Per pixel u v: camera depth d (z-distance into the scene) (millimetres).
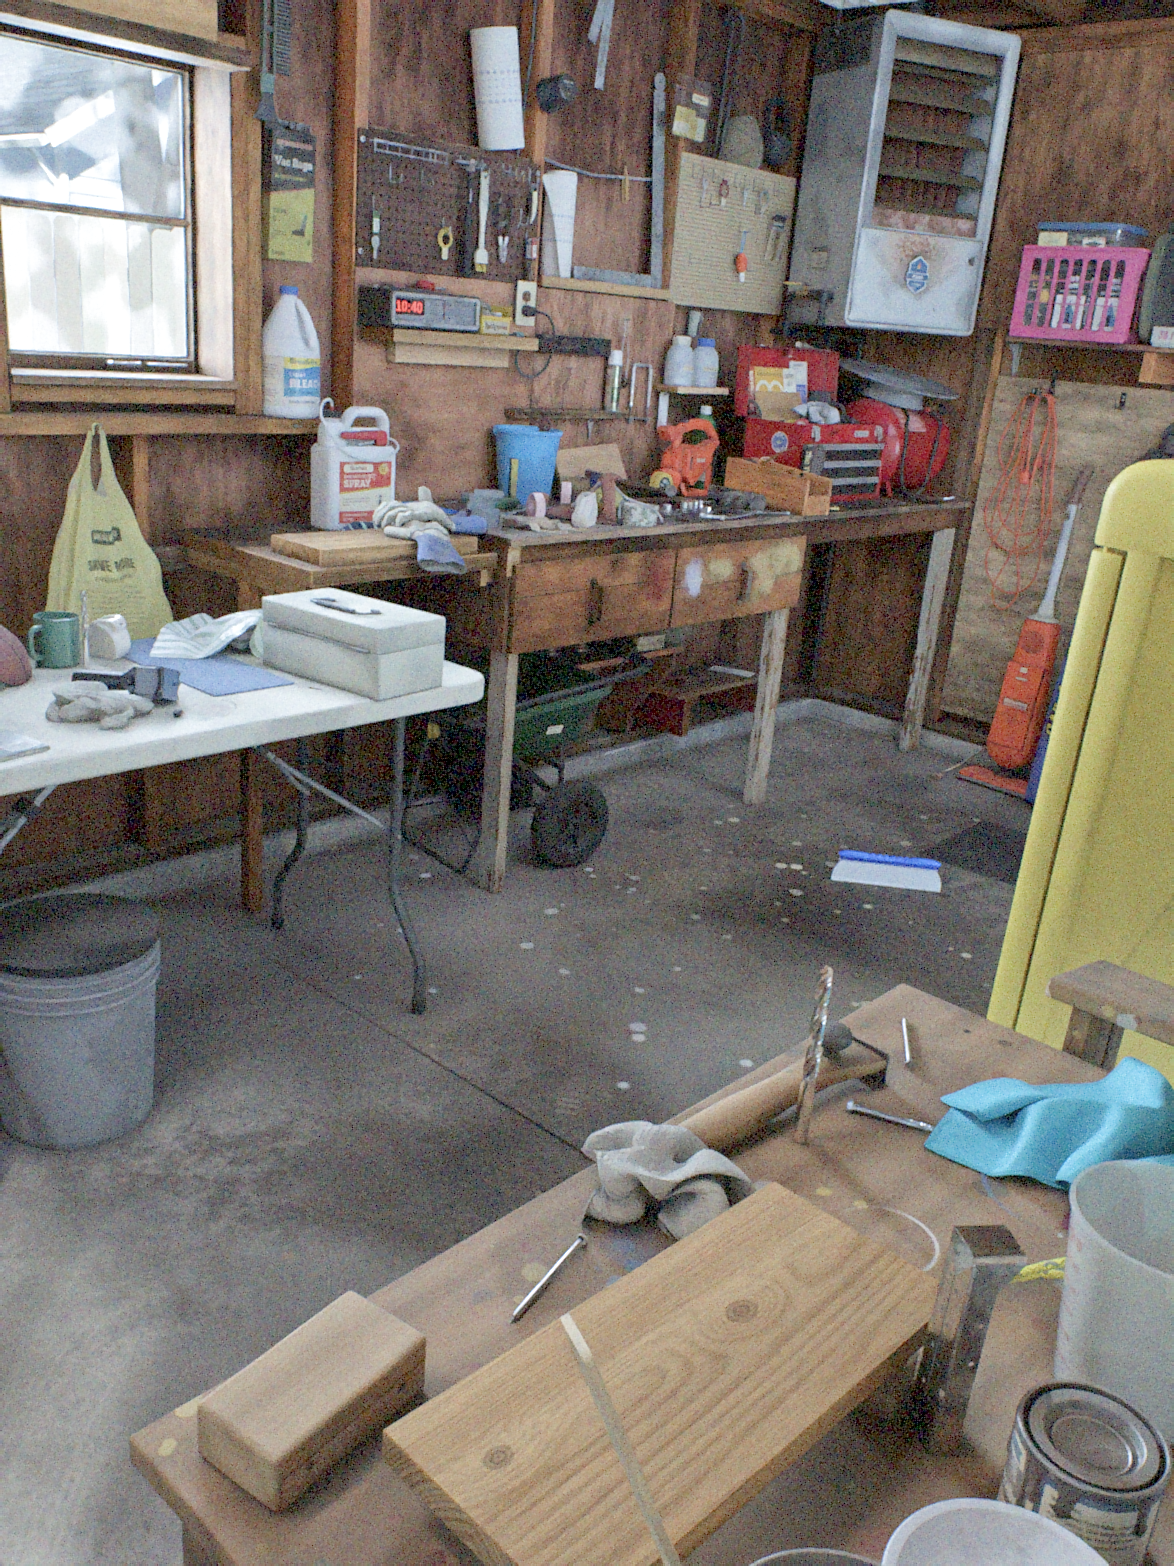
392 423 3481
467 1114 2504
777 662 4149
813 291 4266
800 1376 708
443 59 3393
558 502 3813
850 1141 1023
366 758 3878
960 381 4819
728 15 4037
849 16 4535
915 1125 1044
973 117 4308
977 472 4752
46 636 2461
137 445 2989
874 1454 735
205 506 3256
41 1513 1622
